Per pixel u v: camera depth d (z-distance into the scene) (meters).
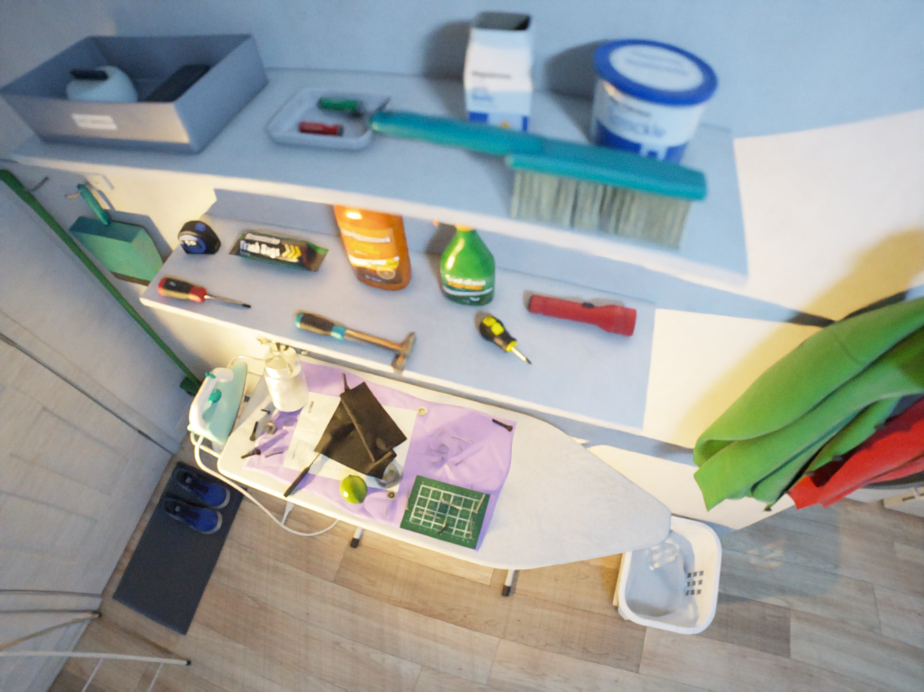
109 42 0.574
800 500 0.985
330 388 1.280
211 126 0.500
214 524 1.881
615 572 1.778
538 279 0.807
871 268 0.560
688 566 1.688
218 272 0.854
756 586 1.694
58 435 1.477
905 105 0.399
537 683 1.581
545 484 1.122
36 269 1.280
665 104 0.365
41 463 1.436
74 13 0.595
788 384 0.655
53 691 1.598
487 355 0.736
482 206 0.423
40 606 1.495
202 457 2.104
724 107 0.468
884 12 0.352
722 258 0.383
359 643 1.683
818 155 0.468
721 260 0.382
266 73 0.591
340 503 1.118
